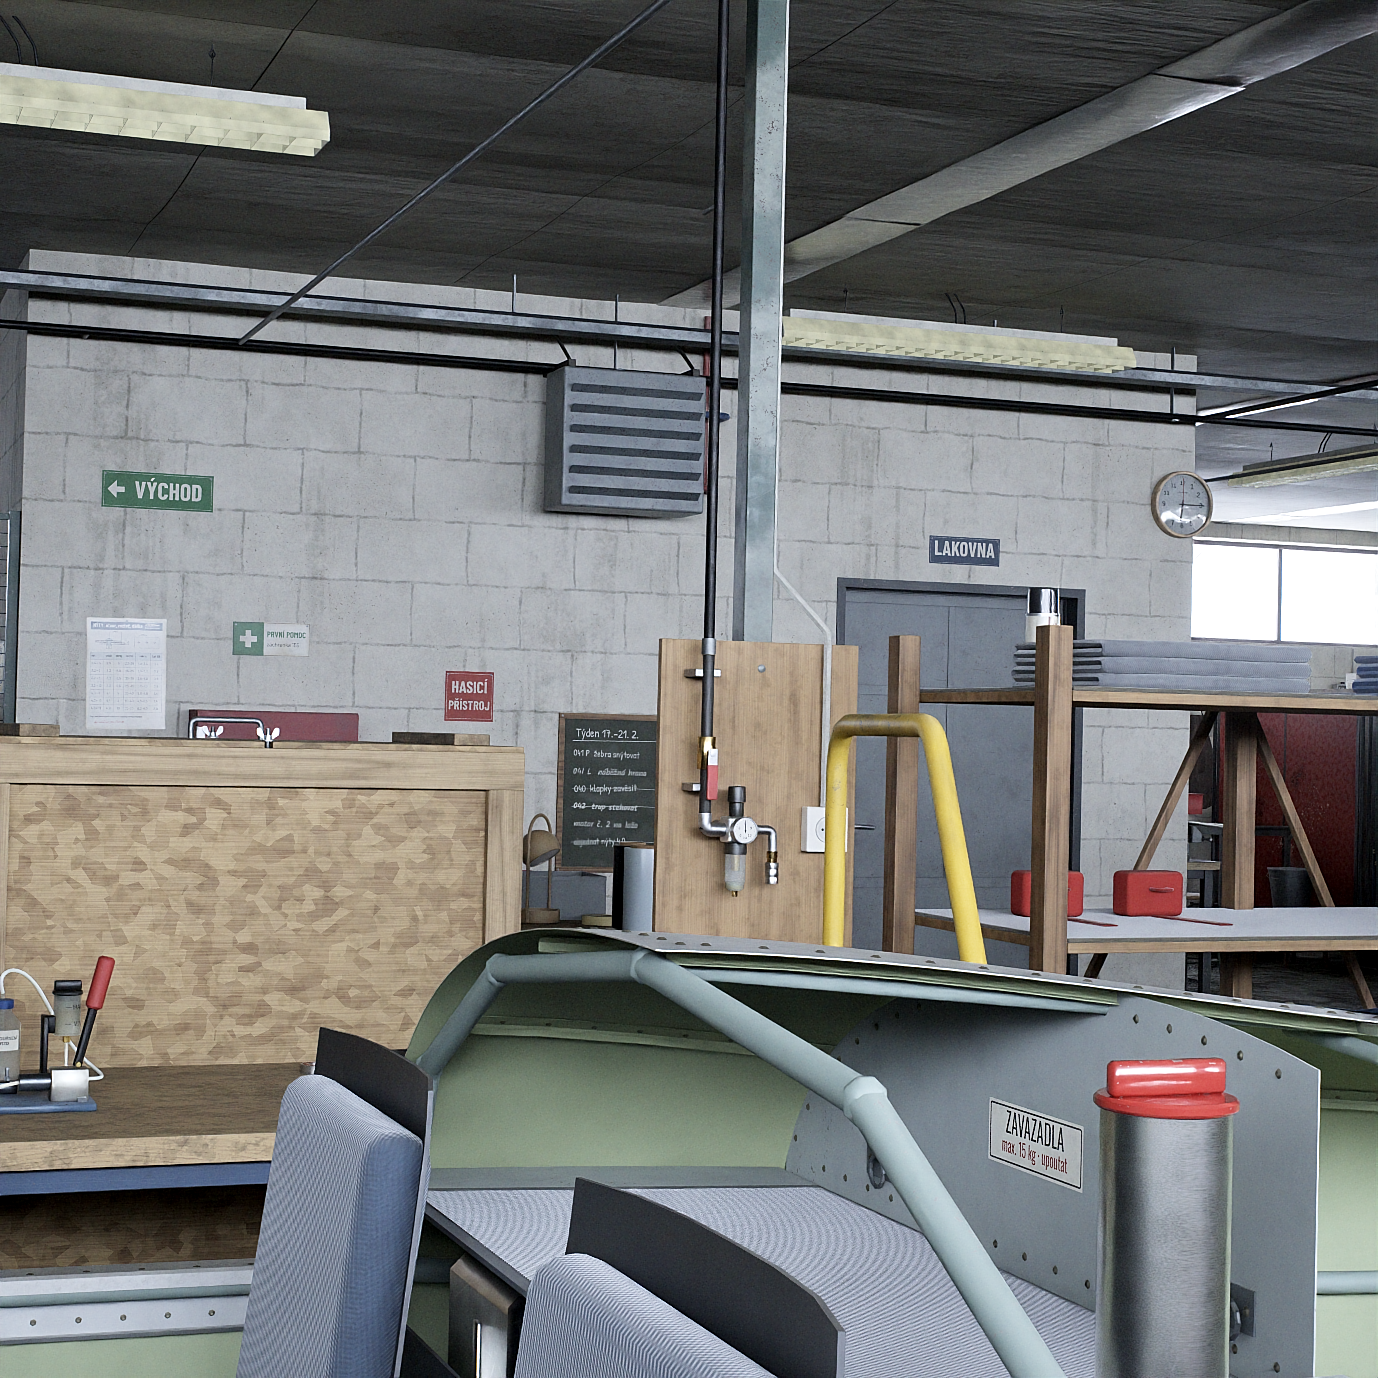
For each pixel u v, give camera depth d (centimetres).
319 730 914.1
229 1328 177.5
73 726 901.1
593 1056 179.0
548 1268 111.1
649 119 683.7
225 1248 433.2
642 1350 97.9
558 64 636.5
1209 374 1035.4
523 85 653.2
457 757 447.2
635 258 892.0
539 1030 174.9
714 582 438.1
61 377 901.0
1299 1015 145.6
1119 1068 107.8
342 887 441.5
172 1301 177.3
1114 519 1061.2
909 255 874.2
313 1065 399.6
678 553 988.0
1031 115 676.6
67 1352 175.0
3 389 990.7
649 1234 109.8
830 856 277.2
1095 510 1057.9
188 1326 177.6
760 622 450.8
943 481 1031.5
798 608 1006.8
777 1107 184.0
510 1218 163.8
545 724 966.8
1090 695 399.1
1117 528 1061.7
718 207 439.2
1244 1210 128.2
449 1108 180.6
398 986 445.0
